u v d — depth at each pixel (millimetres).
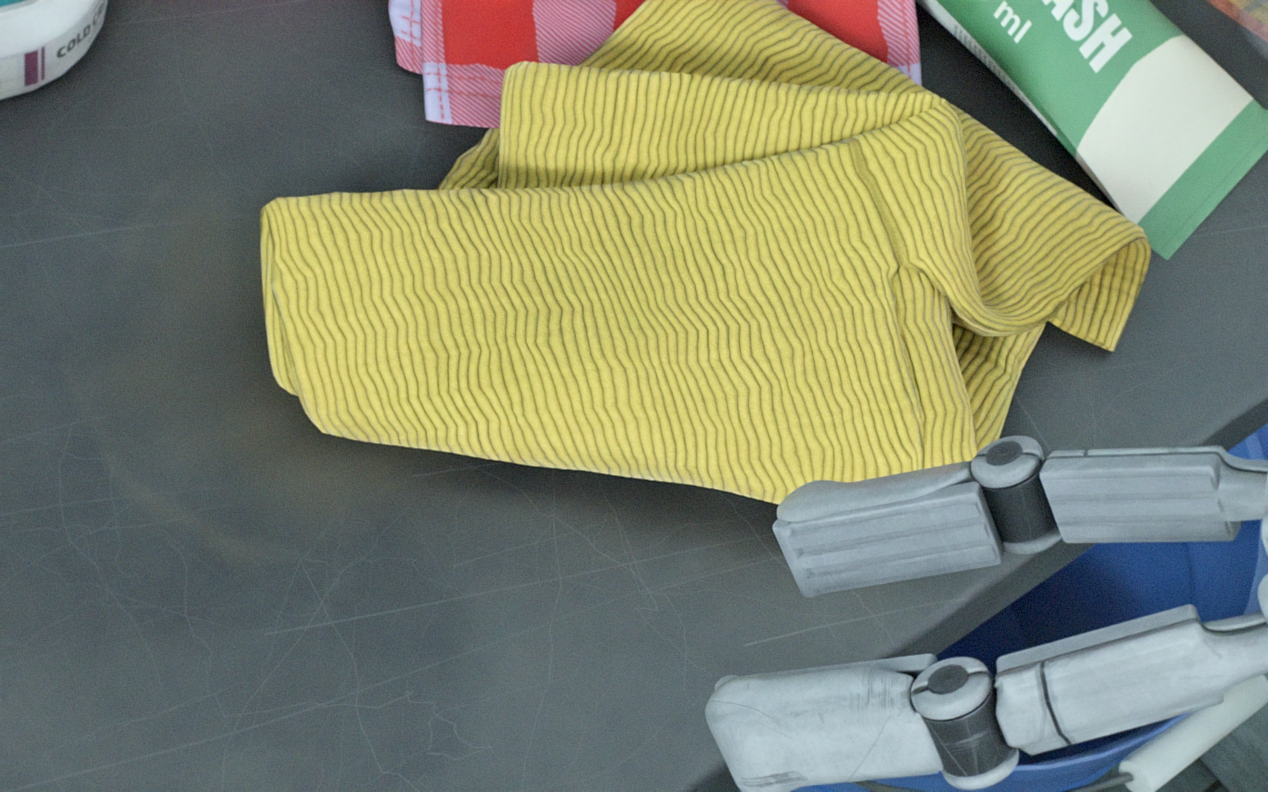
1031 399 591
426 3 611
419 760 508
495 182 585
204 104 590
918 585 556
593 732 520
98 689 502
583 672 527
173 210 571
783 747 375
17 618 507
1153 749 1157
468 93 602
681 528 551
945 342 557
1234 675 355
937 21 653
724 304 549
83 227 563
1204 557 1311
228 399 546
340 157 589
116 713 500
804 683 376
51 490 525
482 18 615
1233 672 355
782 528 416
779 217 559
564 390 533
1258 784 1517
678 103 574
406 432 535
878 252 559
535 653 527
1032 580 586
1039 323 575
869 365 547
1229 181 641
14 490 523
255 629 517
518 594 534
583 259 547
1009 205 595
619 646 532
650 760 519
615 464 540
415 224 543
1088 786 1148
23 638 505
